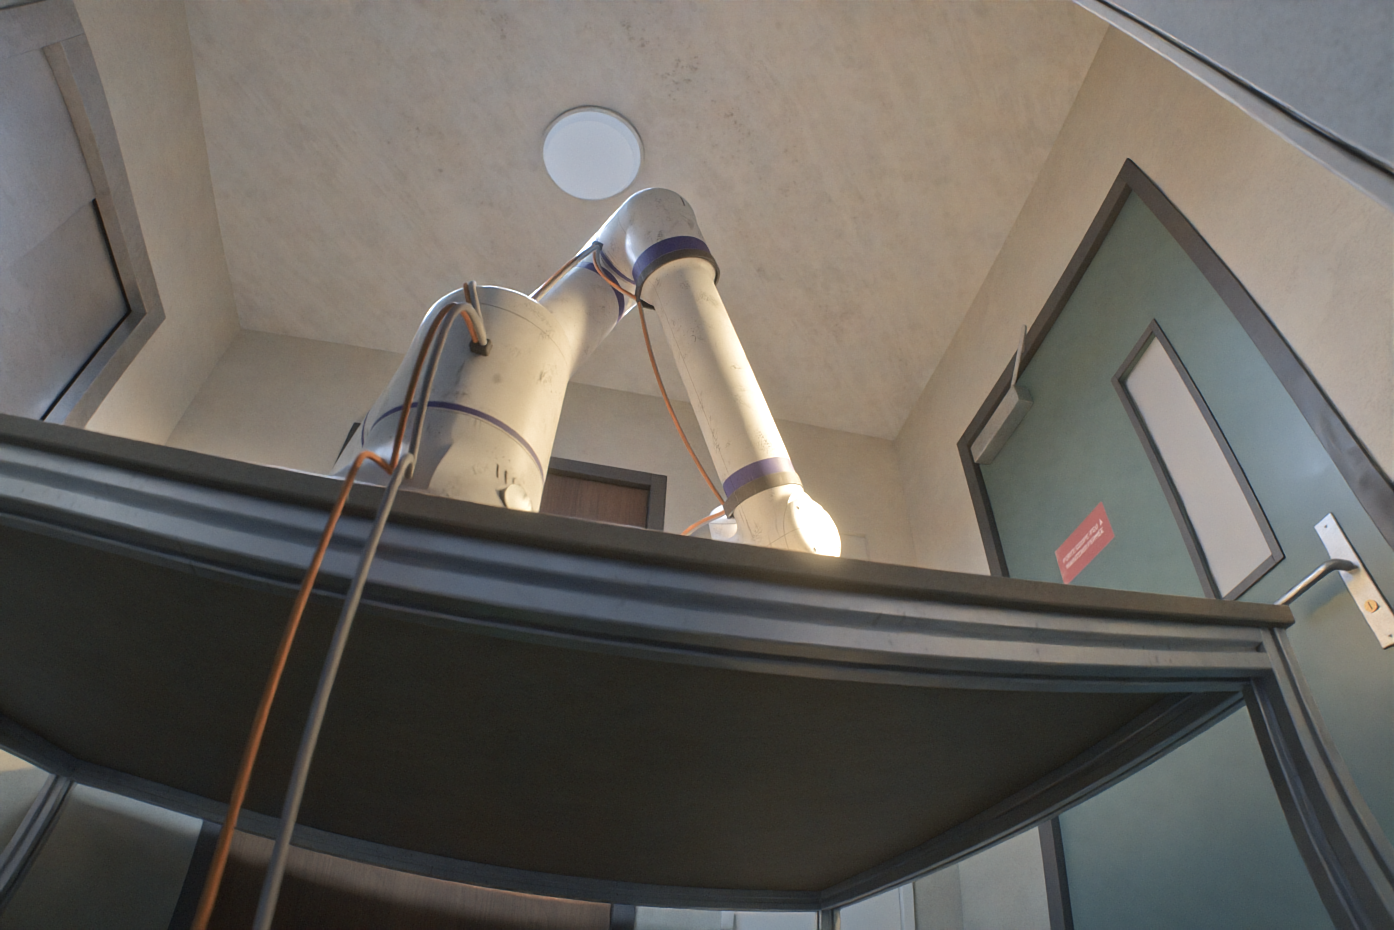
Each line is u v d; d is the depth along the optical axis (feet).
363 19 5.221
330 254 7.081
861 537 7.726
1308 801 1.445
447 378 1.872
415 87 5.748
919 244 6.820
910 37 5.291
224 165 6.201
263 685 2.251
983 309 7.016
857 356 7.922
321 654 1.989
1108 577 4.572
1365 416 2.600
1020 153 5.980
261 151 6.123
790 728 2.190
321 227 6.827
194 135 5.750
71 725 3.275
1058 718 2.175
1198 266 3.888
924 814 3.032
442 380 1.866
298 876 4.351
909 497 8.144
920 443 8.090
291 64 5.473
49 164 4.119
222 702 2.465
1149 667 1.577
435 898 4.537
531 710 2.166
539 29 5.388
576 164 6.084
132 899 3.840
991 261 6.892
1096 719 2.206
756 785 2.652
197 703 2.531
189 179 5.899
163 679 2.379
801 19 5.264
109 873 3.899
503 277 7.313
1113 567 4.538
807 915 4.974
